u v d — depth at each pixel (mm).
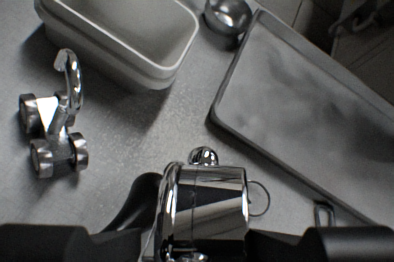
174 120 380
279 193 402
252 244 154
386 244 92
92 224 302
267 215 383
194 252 150
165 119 375
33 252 89
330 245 92
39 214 287
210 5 465
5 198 281
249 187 387
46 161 277
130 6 371
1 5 345
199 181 165
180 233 152
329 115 491
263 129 427
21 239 91
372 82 1085
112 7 377
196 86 412
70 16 301
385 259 90
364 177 471
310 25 1908
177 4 357
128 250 143
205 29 456
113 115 351
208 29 458
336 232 95
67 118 303
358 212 416
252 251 154
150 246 167
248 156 404
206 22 452
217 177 167
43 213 289
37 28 353
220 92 397
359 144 494
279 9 1843
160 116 374
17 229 94
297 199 410
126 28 389
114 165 331
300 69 503
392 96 963
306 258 102
